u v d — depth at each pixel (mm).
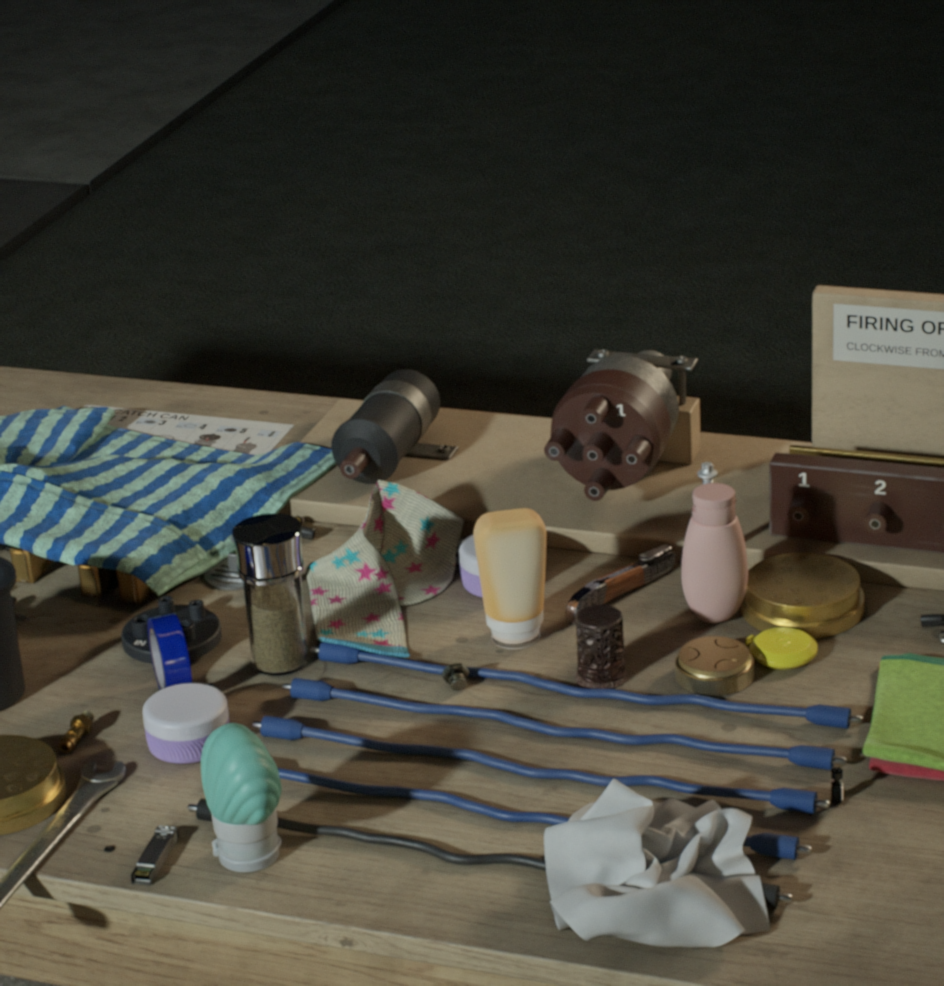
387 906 1647
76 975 1759
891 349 2095
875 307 2084
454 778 1778
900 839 1681
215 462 2245
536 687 1881
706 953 1584
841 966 1564
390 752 1810
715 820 1656
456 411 2278
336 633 1963
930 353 2085
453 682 1875
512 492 2127
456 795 1758
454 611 1991
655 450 2041
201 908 1665
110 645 1974
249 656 1946
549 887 1633
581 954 1590
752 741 1798
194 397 2385
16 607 2038
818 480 1995
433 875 1675
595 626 1851
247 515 2125
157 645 1906
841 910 1615
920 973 1554
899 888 1632
